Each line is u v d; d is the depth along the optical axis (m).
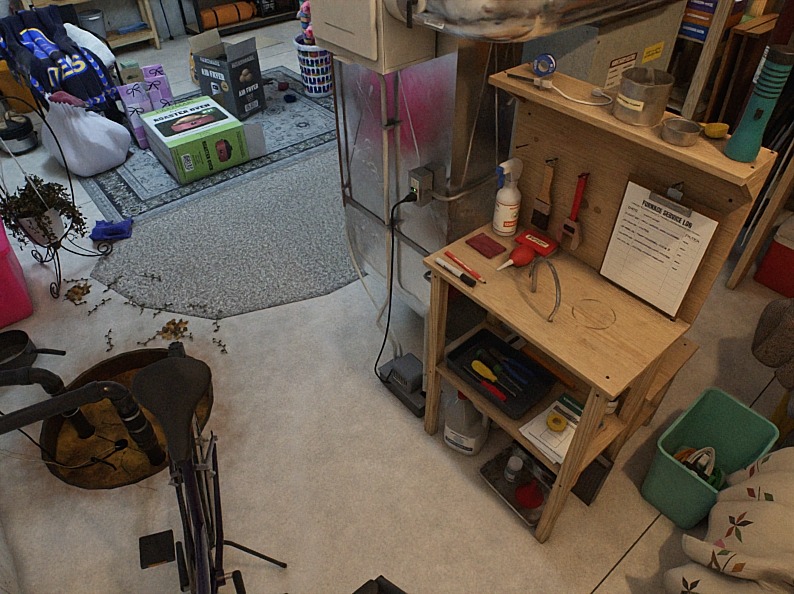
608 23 1.486
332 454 2.003
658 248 1.250
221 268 2.809
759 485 1.358
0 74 4.093
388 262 1.994
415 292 2.000
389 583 0.829
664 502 1.763
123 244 2.978
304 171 3.525
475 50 1.341
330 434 2.066
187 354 2.375
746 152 0.954
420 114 1.521
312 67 4.210
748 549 1.247
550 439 1.548
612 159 1.270
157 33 5.587
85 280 2.757
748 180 0.952
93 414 2.260
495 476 1.923
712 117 2.858
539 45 1.631
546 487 1.888
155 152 3.692
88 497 1.882
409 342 2.409
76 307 2.608
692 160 0.990
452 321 2.001
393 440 2.043
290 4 5.930
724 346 2.357
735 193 1.079
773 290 2.618
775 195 2.270
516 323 1.317
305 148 3.758
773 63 0.860
